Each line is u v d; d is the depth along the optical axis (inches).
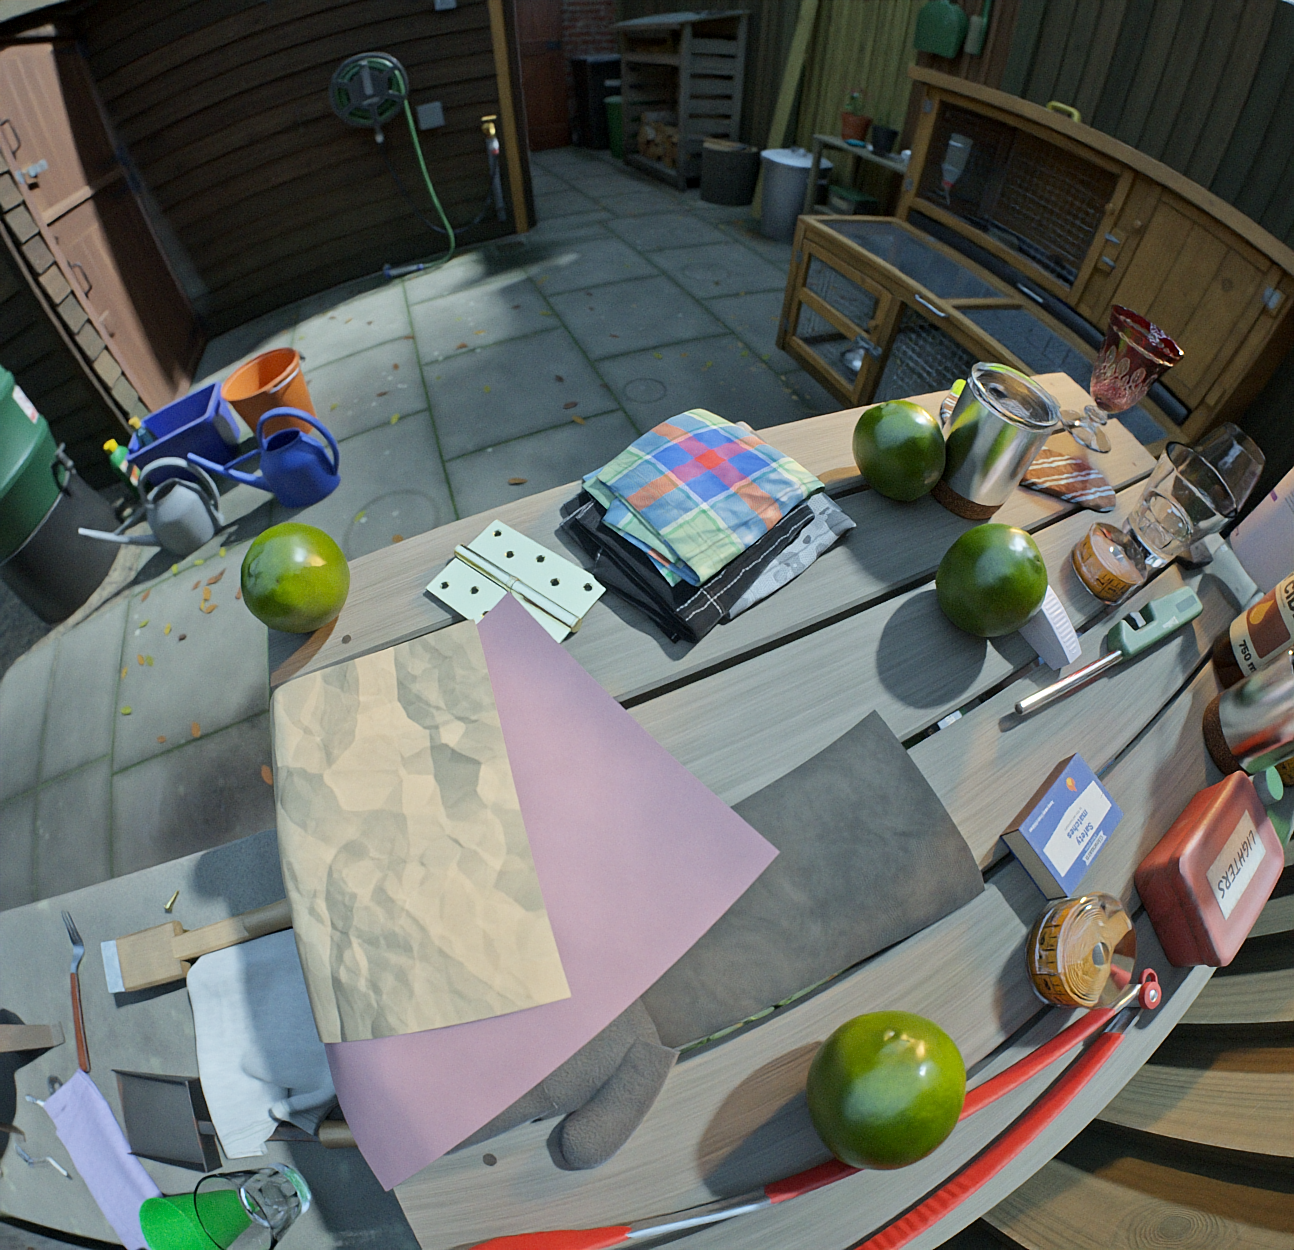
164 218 58.15
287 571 10.54
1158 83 24.45
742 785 10.85
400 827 10.15
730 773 10.99
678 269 83.50
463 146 75.20
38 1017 12.10
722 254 87.88
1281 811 9.11
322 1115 12.38
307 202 71.19
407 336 73.21
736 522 12.79
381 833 10.06
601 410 61.40
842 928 9.08
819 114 77.98
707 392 63.28
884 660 12.28
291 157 62.70
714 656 12.39
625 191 112.22
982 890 9.27
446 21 53.36
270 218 69.94
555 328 72.42
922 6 44.02
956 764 10.90
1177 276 27.42
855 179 78.43
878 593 13.36
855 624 12.79
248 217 67.29
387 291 83.86
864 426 13.61
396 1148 6.73
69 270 36.53
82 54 25.09
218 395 55.80
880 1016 7.07
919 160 46.98
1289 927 6.64
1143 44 22.32
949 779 10.73
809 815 10.23
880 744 11.00
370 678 12.00
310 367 71.04
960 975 8.55
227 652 45.04
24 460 35.13
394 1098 7.14
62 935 14.60
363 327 76.57
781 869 9.62
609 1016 8.16
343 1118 12.94
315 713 11.48
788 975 8.70
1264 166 19.42
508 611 12.61
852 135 67.43
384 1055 7.56
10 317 32.46
